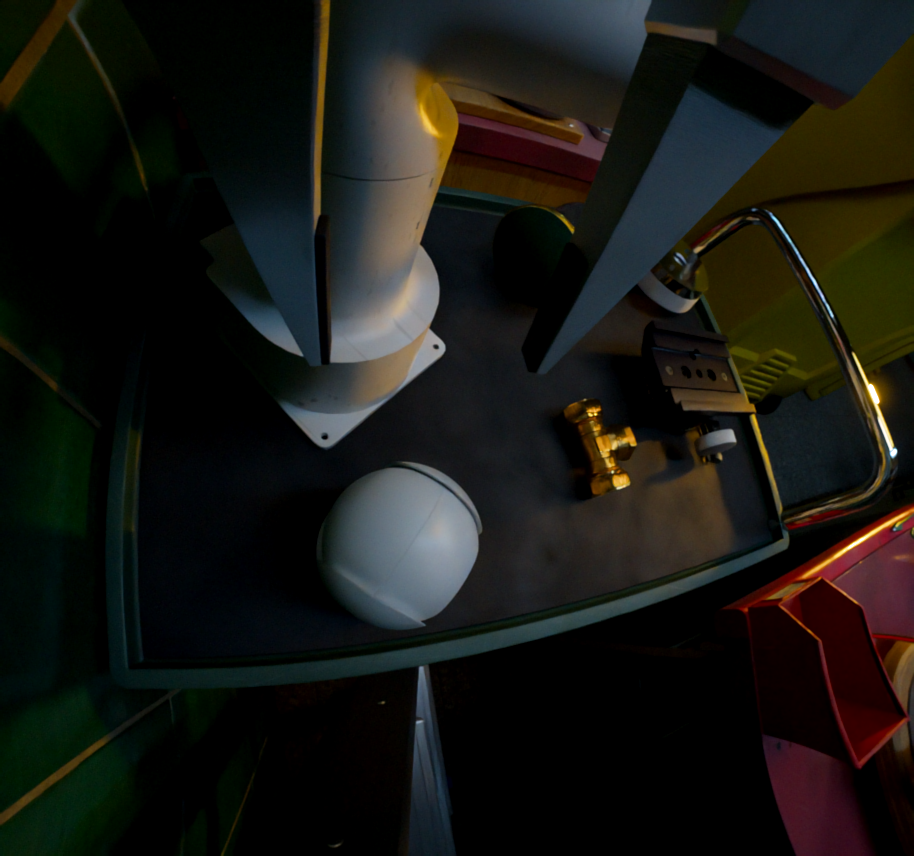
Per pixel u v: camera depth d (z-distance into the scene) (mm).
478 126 363
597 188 70
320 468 265
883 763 272
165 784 219
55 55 150
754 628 301
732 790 773
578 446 334
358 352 219
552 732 951
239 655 209
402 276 207
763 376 1287
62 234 160
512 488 302
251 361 257
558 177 447
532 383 343
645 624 1148
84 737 153
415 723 330
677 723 1053
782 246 364
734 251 1033
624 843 700
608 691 1037
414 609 154
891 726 235
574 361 367
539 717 958
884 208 617
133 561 206
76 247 175
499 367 338
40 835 131
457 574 159
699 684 359
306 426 266
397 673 444
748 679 294
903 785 260
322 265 68
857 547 411
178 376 255
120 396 223
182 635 201
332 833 140
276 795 561
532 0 79
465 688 938
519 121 378
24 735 125
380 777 197
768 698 273
